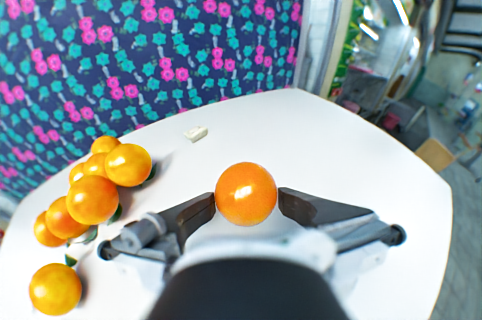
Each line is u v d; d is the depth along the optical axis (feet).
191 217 0.302
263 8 0.840
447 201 0.362
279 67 1.443
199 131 0.883
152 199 0.590
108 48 0.551
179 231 0.191
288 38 1.180
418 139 4.524
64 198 0.323
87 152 0.940
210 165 0.735
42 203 0.502
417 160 0.650
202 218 0.345
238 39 1.012
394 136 4.668
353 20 1.238
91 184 0.347
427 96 11.780
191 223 0.300
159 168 0.741
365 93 6.300
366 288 0.270
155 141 0.959
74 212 0.276
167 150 0.861
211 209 0.385
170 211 0.266
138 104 1.002
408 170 0.597
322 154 0.750
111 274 0.323
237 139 0.894
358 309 0.229
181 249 0.186
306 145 0.815
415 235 0.330
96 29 0.399
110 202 0.407
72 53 0.386
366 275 0.301
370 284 0.275
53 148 0.644
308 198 0.290
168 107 1.190
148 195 0.607
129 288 0.304
